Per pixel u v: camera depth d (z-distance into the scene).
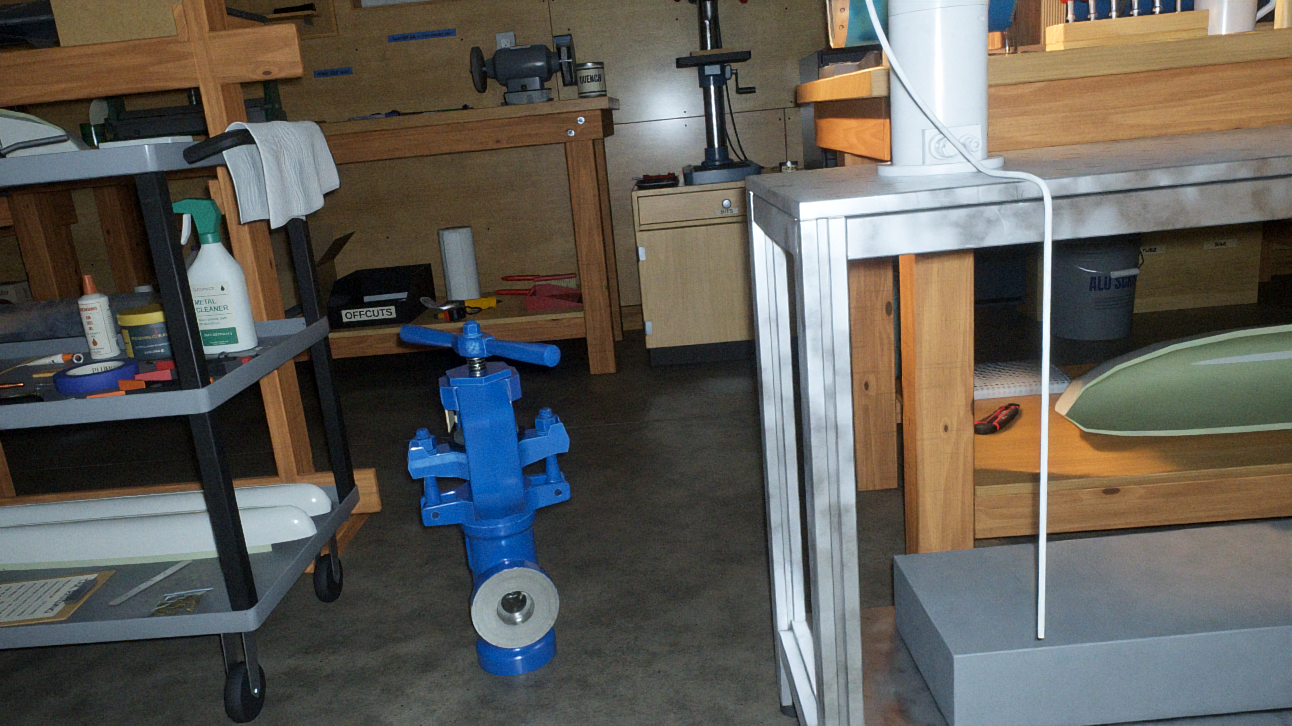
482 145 2.968
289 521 1.602
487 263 3.757
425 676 1.494
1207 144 0.970
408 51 3.558
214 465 1.286
